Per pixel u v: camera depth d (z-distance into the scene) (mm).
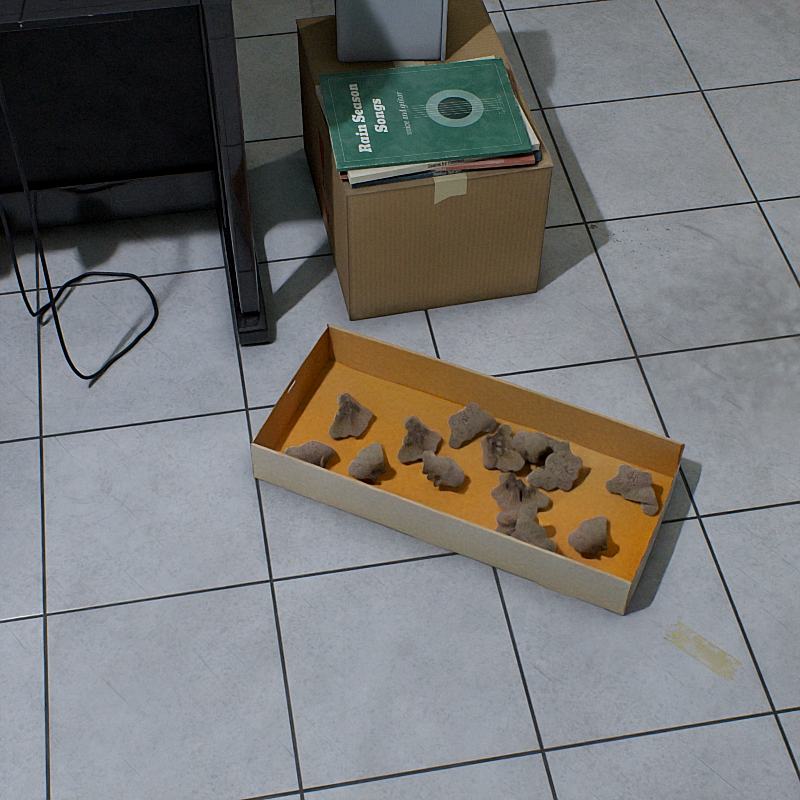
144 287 2222
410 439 1985
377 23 2110
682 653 1812
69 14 1639
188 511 1950
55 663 1797
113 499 1962
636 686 1781
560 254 2281
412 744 1728
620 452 1998
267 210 2344
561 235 2310
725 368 2125
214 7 1680
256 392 2089
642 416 2064
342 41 2133
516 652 1813
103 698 1766
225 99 1790
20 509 1951
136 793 1686
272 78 2571
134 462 2004
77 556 1901
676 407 2076
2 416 2057
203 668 1794
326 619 1841
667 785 1697
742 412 2070
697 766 1713
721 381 2109
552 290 2229
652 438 1947
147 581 1876
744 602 1862
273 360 2130
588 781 1699
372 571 1889
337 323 2180
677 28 2675
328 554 1906
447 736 1735
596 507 1956
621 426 1958
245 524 1936
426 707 1760
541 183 2038
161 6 1653
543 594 1867
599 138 2467
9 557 1900
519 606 1855
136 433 2038
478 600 1861
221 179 2151
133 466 1999
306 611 1848
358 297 2142
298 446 2022
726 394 2092
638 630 1833
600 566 1894
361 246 2058
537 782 1698
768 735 1740
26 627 1831
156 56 2077
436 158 1973
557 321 2185
